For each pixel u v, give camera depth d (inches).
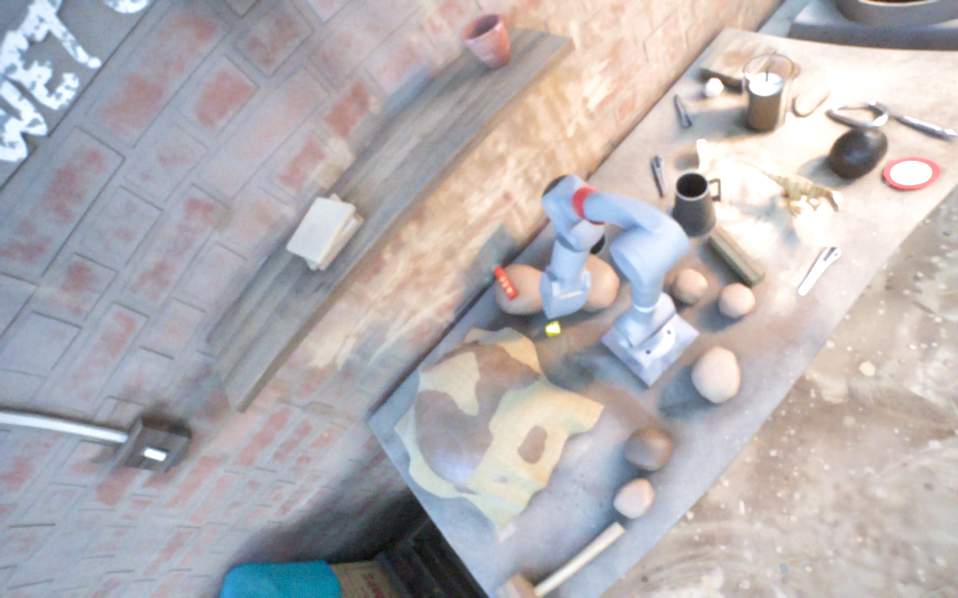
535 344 40.40
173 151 22.25
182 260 26.09
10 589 31.20
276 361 25.58
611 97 41.09
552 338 39.82
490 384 35.34
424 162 25.79
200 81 21.07
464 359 37.69
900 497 42.08
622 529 29.64
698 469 29.58
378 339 41.39
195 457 35.79
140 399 29.41
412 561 68.33
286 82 23.91
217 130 23.14
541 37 25.82
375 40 25.47
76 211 20.58
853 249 29.37
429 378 38.65
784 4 48.26
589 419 33.86
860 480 44.28
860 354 49.11
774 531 46.66
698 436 30.54
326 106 26.39
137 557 37.90
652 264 18.12
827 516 44.51
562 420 33.80
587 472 33.60
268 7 20.87
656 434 30.44
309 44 23.41
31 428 25.21
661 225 17.97
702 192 35.78
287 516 49.32
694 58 45.28
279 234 29.59
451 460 34.49
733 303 31.14
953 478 40.85
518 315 41.15
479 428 34.17
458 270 42.71
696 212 34.13
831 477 45.83
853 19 38.50
